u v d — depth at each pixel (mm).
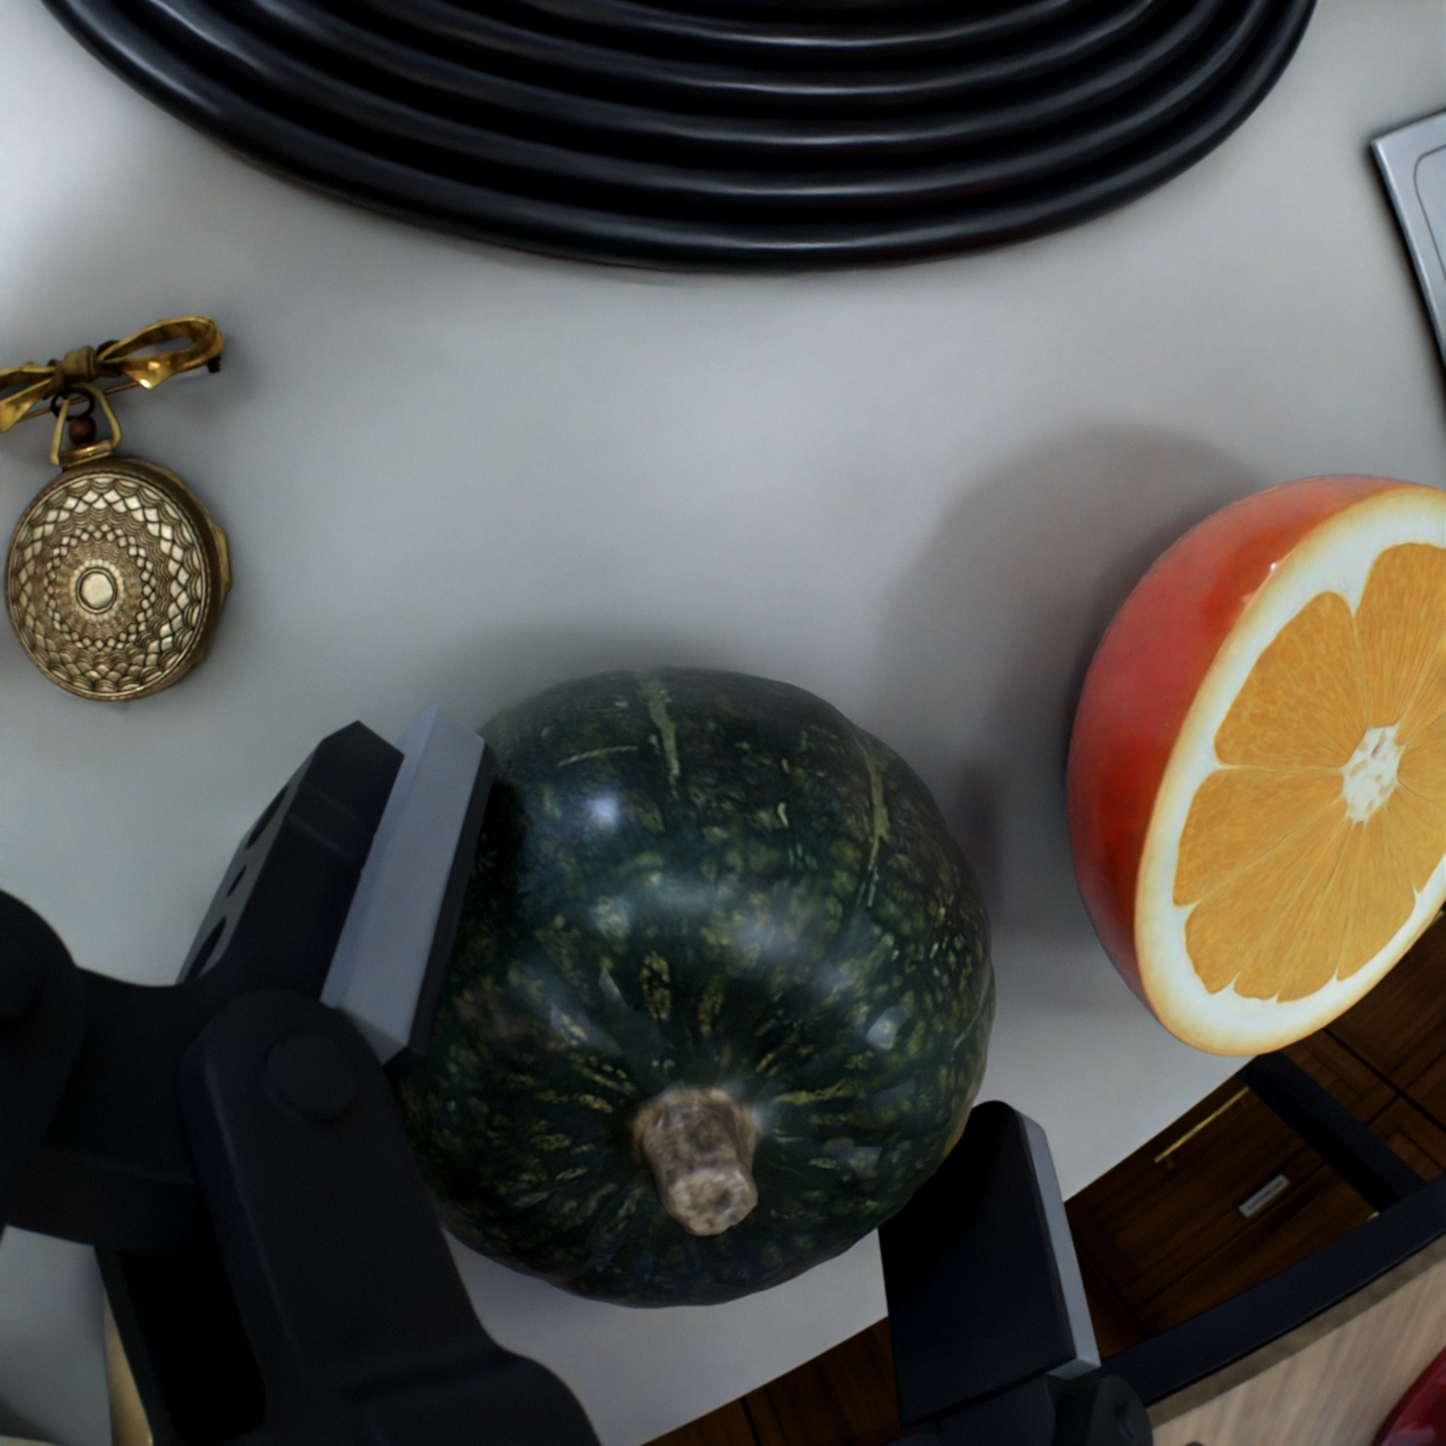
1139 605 116
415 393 117
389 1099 59
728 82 108
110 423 106
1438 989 1267
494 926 92
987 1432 95
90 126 97
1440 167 133
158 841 125
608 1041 94
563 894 92
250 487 116
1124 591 146
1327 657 107
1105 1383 93
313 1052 56
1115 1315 1178
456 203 106
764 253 115
